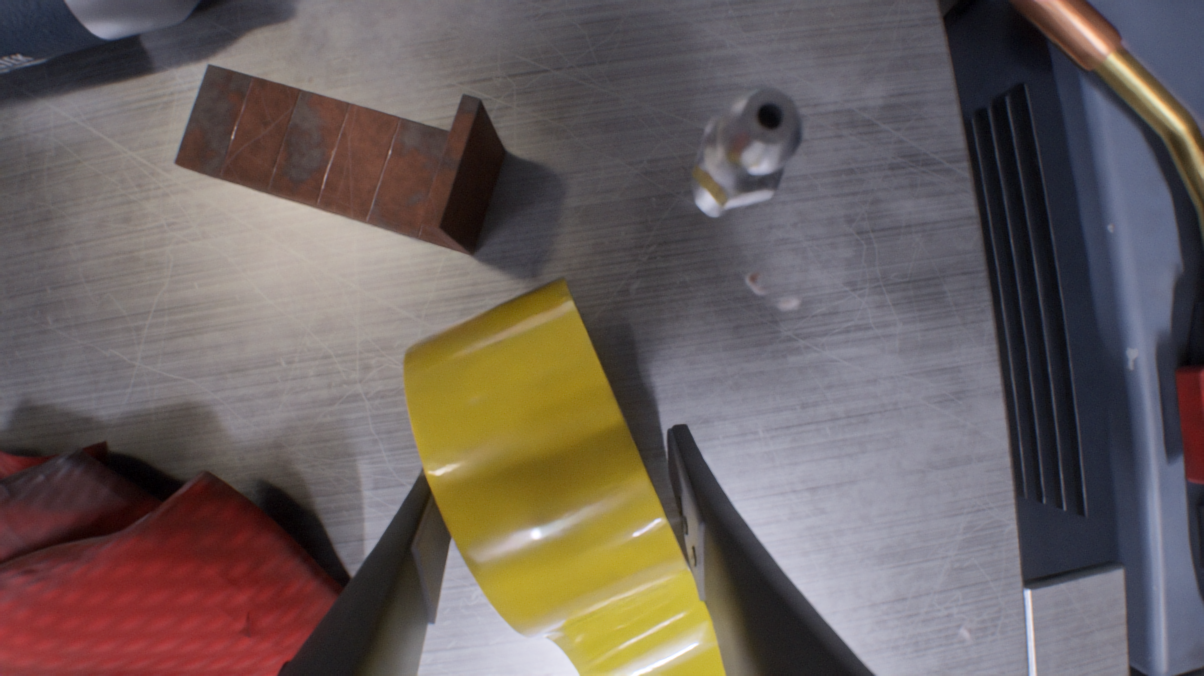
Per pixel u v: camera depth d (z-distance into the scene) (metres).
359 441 0.192
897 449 0.193
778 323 0.193
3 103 0.192
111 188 0.192
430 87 0.192
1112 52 0.255
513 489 0.121
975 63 0.365
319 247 0.192
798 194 0.193
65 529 0.166
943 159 0.193
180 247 0.192
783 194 0.193
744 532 0.106
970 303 0.193
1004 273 0.373
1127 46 0.280
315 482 0.192
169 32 0.192
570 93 0.193
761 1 0.193
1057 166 0.313
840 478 0.193
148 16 0.172
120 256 0.192
